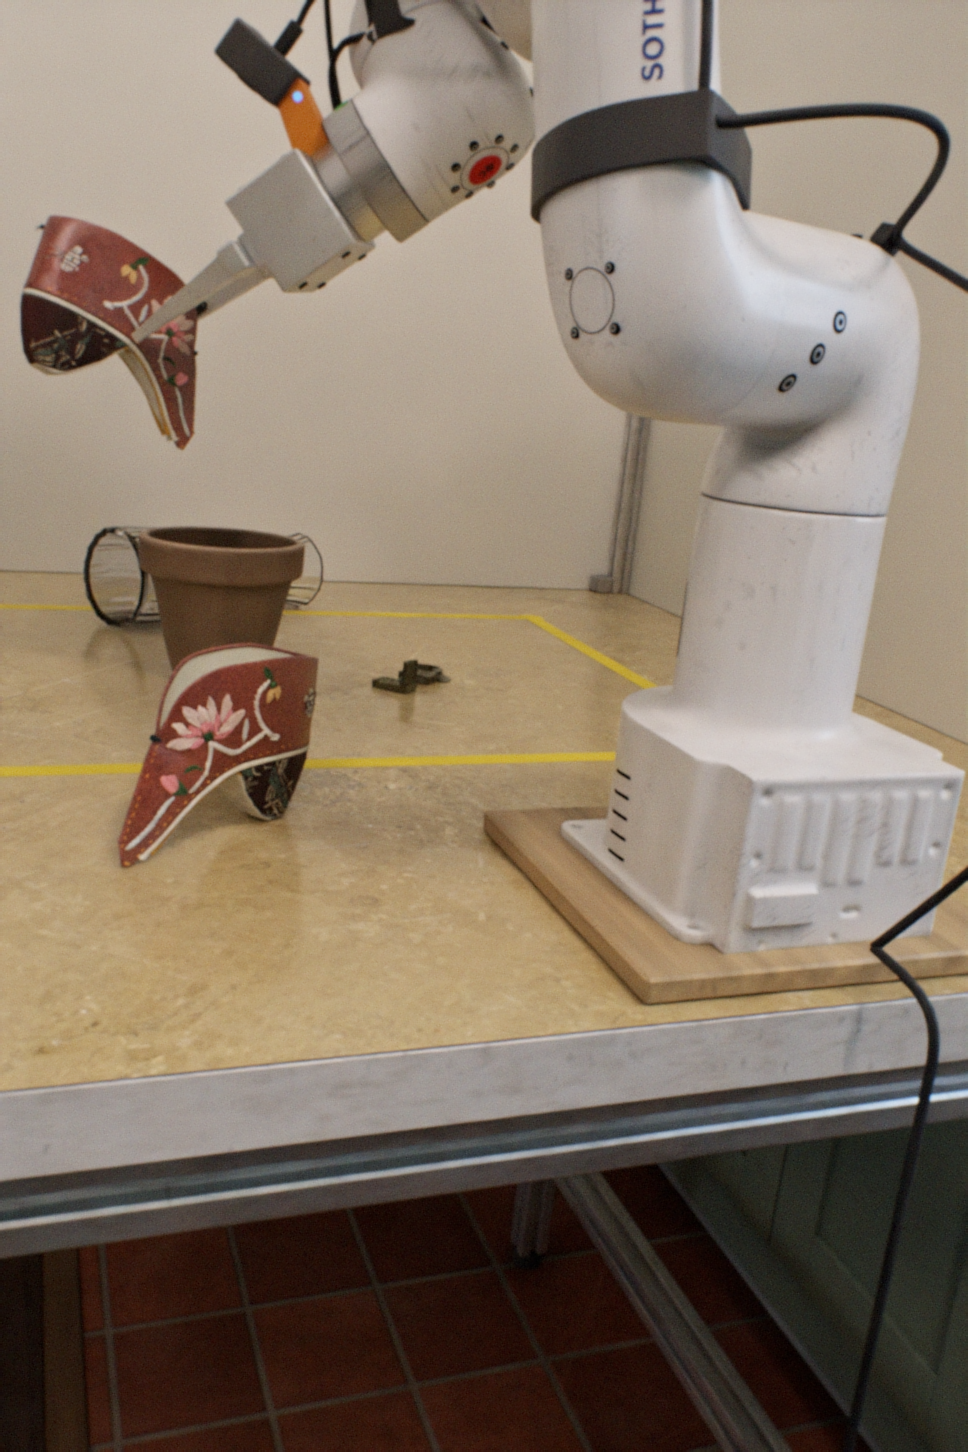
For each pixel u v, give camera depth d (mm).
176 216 1153
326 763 724
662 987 477
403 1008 459
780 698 525
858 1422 510
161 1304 1485
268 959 486
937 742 900
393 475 1291
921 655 946
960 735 908
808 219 1077
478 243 1252
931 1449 1288
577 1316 1529
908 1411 1224
